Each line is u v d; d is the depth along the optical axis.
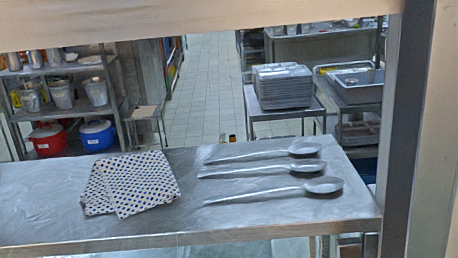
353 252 0.745
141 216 0.786
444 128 0.459
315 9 0.469
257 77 2.696
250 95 3.005
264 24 0.475
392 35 0.647
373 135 2.757
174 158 1.005
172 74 6.371
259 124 4.610
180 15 0.462
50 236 0.755
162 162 0.940
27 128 5.241
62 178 0.965
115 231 0.750
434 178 0.486
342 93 2.678
